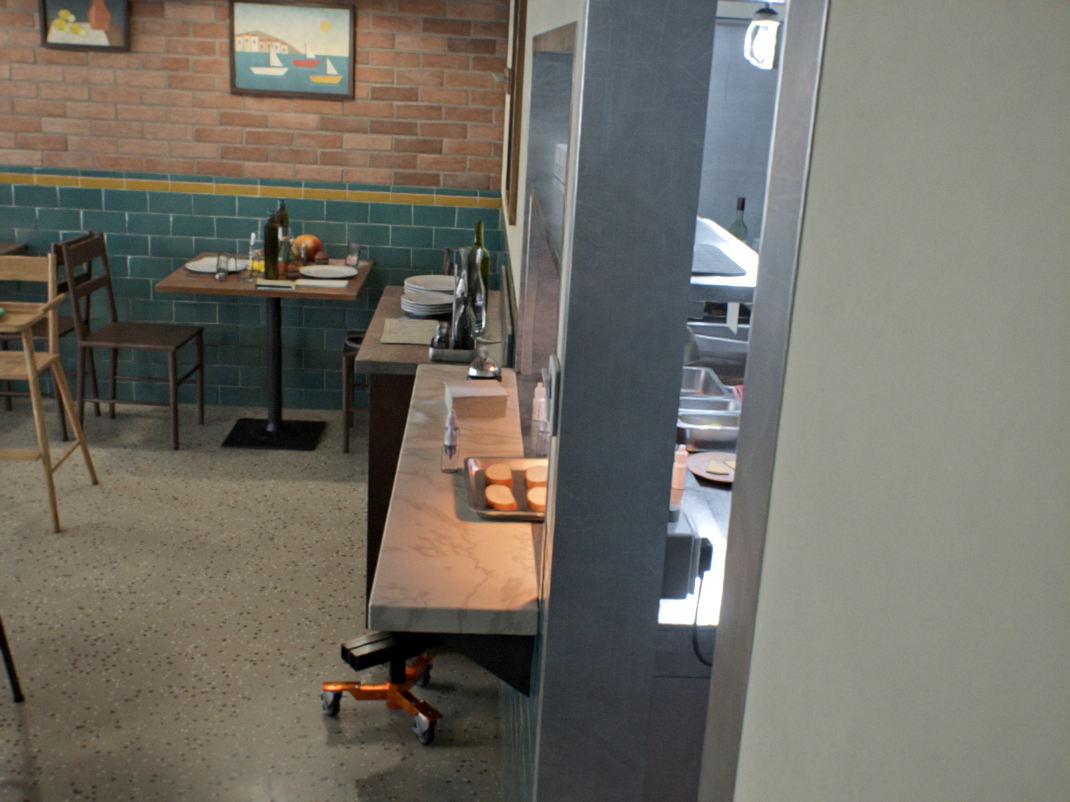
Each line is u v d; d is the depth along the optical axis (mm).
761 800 422
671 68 1278
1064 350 220
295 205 5318
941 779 267
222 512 4323
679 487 2096
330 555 4012
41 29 5033
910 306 298
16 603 3549
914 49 303
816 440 374
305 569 3894
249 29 5082
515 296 3063
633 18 1261
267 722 3005
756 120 4532
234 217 5324
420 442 2268
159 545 4011
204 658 3298
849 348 345
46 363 4113
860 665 324
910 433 295
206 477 4658
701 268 1613
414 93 5202
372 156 5273
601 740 1518
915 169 299
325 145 5249
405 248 5399
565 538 1433
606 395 1382
